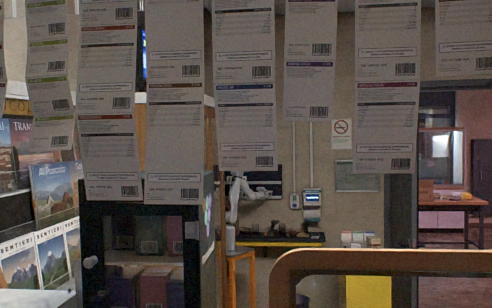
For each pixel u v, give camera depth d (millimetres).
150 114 744
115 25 750
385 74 699
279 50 4463
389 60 698
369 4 697
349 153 4433
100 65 745
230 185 4589
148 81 748
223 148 767
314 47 711
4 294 1033
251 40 723
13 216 1814
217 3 727
